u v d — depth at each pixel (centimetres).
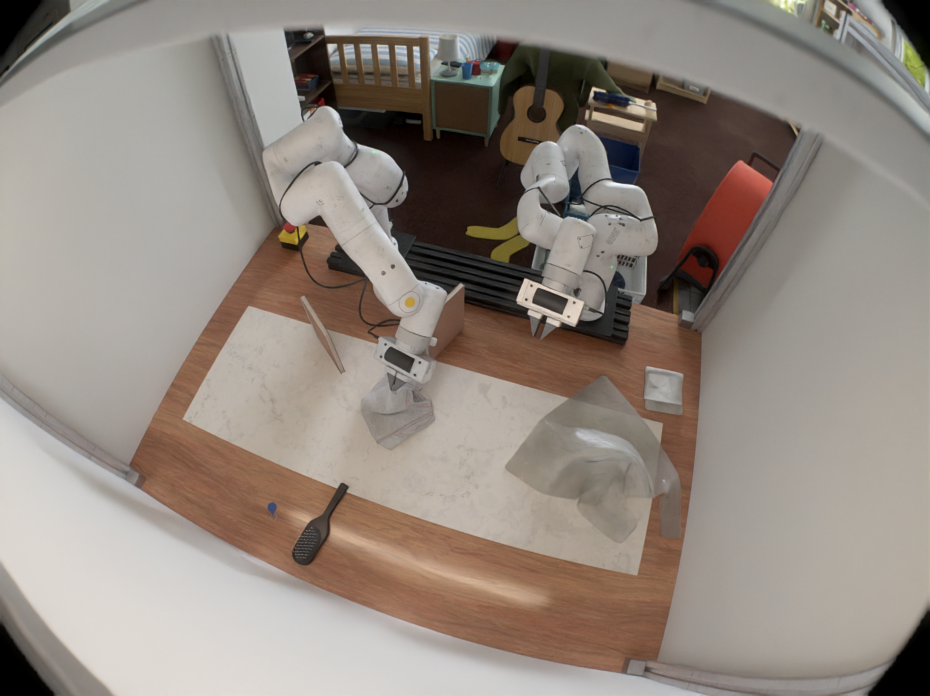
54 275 67.6
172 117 87.1
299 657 26.2
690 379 116.9
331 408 112.2
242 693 14.9
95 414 86.9
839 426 50.3
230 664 18.0
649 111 239.4
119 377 93.8
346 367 118.4
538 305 90.0
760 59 5.1
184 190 100.6
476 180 272.7
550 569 92.0
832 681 24.6
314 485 101.7
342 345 122.0
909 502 29.7
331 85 271.0
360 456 105.8
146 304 98.6
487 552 94.2
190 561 43.0
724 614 62.7
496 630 84.8
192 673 14.1
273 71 169.6
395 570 91.8
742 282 101.4
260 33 150.3
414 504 99.9
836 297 57.9
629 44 5.8
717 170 291.7
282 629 32.9
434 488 102.0
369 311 128.1
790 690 32.1
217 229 118.7
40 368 67.8
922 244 35.1
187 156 97.3
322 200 77.8
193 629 20.5
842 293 56.2
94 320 82.2
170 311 108.4
